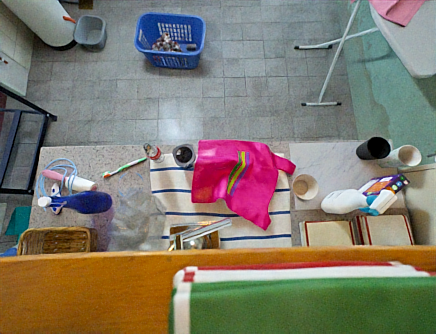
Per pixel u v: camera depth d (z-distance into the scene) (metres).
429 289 0.197
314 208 0.824
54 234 0.784
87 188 0.785
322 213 0.822
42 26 1.728
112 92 1.902
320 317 0.190
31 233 0.740
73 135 1.819
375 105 1.640
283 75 1.946
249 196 0.821
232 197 0.805
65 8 2.074
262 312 0.191
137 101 1.885
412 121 1.359
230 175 0.841
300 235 0.805
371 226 0.768
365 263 0.273
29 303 0.271
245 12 2.082
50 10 1.681
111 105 1.876
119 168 0.840
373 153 0.849
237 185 0.831
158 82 1.924
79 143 1.805
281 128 1.842
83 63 1.959
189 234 0.529
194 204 0.825
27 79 1.918
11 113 1.855
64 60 1.963
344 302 0.193
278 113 1.870
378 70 1.610
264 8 2.093
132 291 0.274
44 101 1.880
